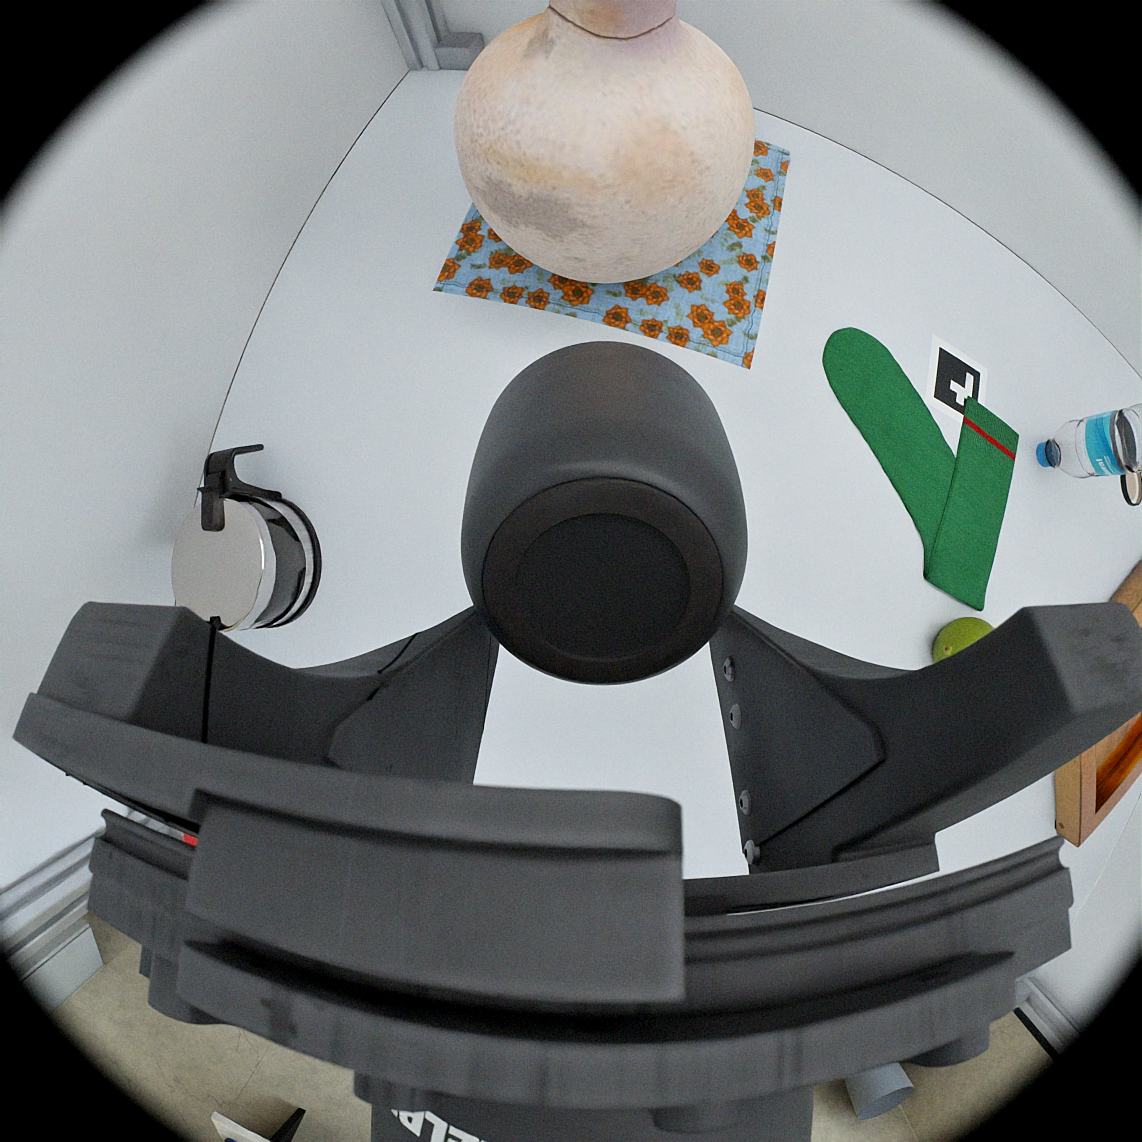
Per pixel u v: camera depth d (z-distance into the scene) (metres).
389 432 0.371
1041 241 0.291
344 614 0.382
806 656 0.083
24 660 0.210
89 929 0.807
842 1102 1.112
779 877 0.061
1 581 0.182
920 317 0.349
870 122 0.288
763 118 0.338
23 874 0.187
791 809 0.079
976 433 0.352
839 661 0.079
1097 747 0.343
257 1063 0.859
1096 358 0.338
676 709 0.379
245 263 0.317
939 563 0.359
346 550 0.378
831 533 0.366
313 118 0.282
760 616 0.372
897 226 0.342
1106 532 0.353
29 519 0.199
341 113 0.307
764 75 0.288
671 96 0.157
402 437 0.371
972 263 0.341
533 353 0.364
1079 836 0.326
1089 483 0.351
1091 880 0.382
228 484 0.310
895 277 0.347
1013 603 0.364
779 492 0.365
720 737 0.379
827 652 0.085
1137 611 0.307
